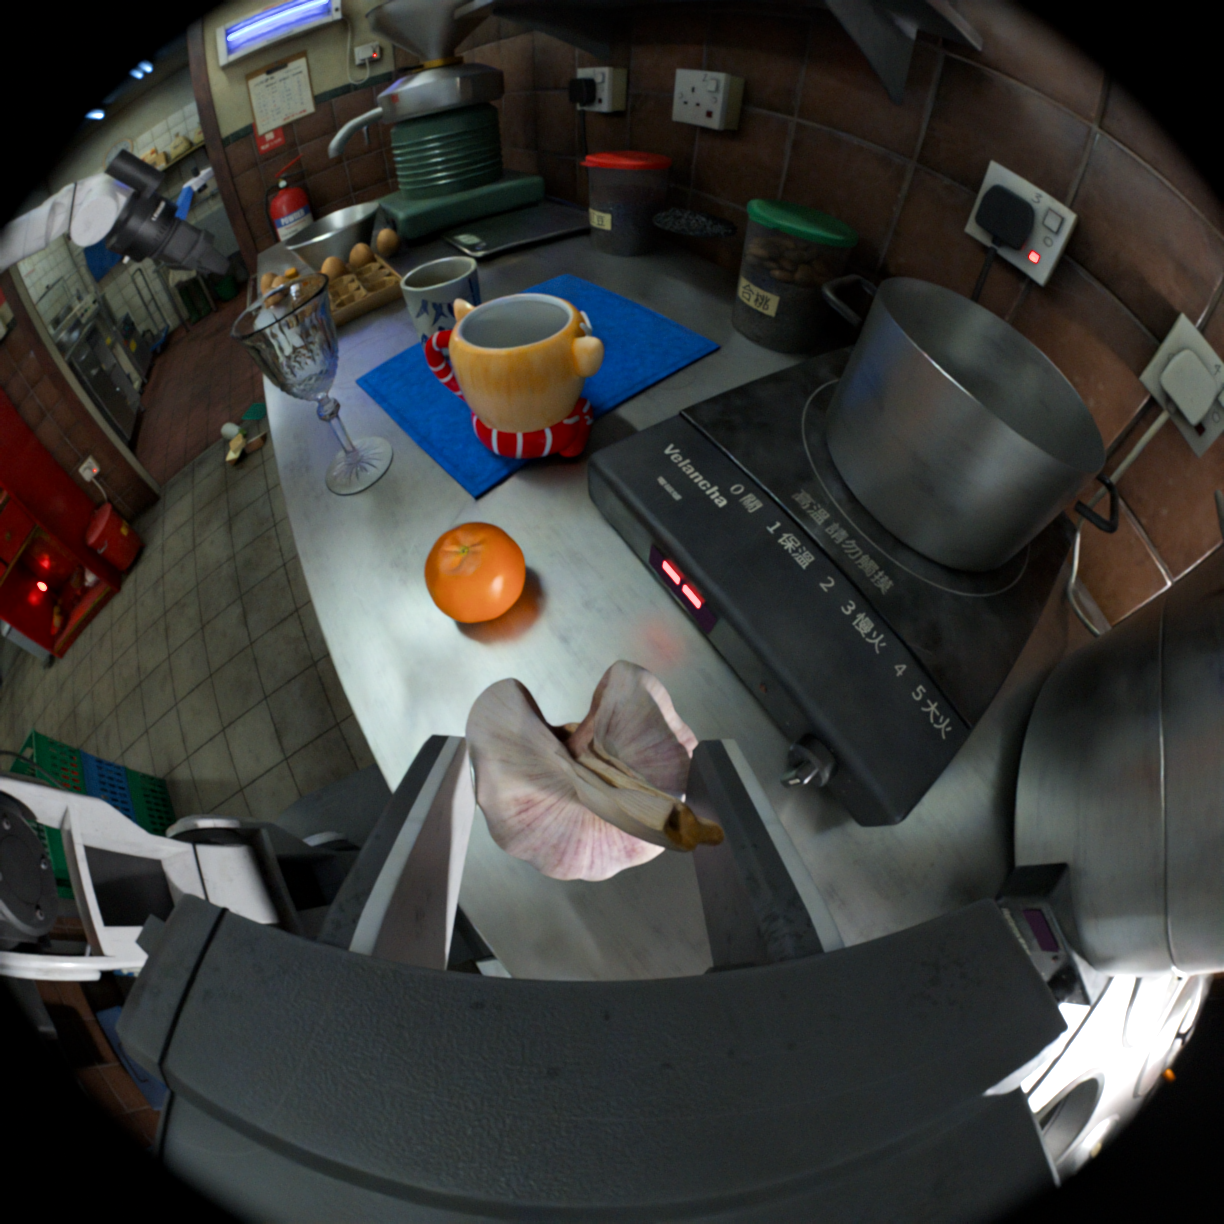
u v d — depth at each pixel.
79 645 1.075
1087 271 0.175
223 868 0.339
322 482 0.356
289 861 0.519
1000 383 0.268
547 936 0.222
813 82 0.236
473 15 0.222
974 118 0.150
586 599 0.313
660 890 0.236
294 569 1.265
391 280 0.498
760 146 0.357
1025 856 0.207
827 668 0.237
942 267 0.308
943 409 0.188
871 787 0.211
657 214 0.450
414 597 0.310
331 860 0.612
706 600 0.261
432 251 0.578
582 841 0.092
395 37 0.245
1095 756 0.173
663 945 0.221
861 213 0.337
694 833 0.067
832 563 0.264
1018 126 0.121
